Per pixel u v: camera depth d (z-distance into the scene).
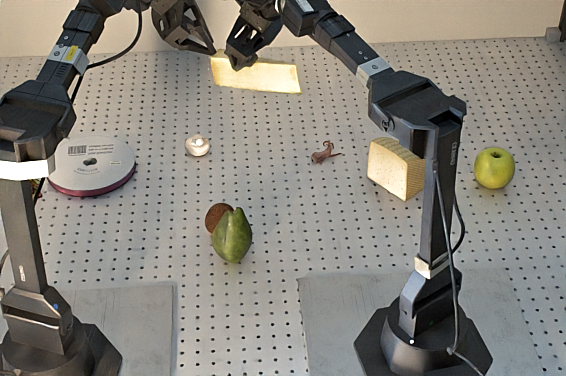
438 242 1.275
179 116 1.964
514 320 1.489
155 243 1.655
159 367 1.416
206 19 2.127
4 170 1.152
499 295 1.533
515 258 1.621
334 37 1.273
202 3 2.100
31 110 1.192
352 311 1.506
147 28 2.131
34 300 1.277
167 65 2.130
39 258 1.250
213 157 1.852
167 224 1.695
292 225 1.691
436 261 1.287
